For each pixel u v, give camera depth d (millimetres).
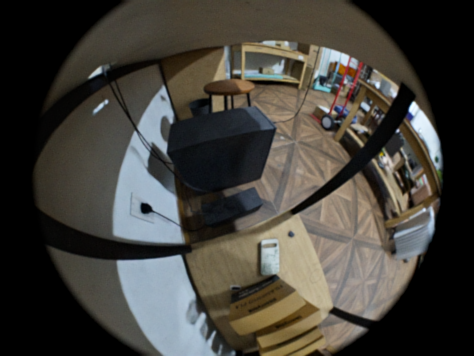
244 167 565
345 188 688
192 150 374
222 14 58
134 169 296
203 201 673
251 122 417
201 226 592
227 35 211
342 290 267
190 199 678
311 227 565
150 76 443
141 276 143
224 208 513
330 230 536
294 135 1002
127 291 75
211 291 304
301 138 983
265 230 453
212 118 437
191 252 389
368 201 596
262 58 1694
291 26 76
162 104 682
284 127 1066
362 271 289
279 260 377
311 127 1102
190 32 121
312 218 595
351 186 693
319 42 106
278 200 671
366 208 566
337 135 939
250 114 451
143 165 360
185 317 149
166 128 725
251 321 126
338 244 473
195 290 324
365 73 1381
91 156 117
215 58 697
